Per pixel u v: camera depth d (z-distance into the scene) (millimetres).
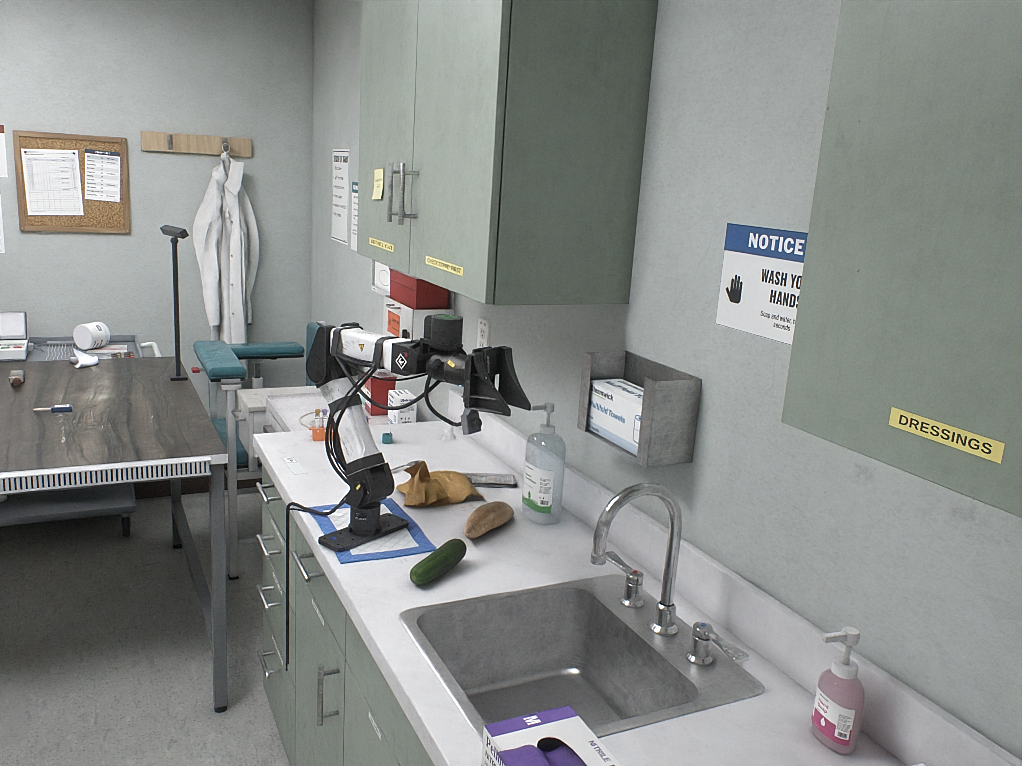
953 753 1130
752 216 1460
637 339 1784
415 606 1543
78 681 2772
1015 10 699
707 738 1229
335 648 1779
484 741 1105
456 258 1779
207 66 3920
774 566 1453
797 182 1364
